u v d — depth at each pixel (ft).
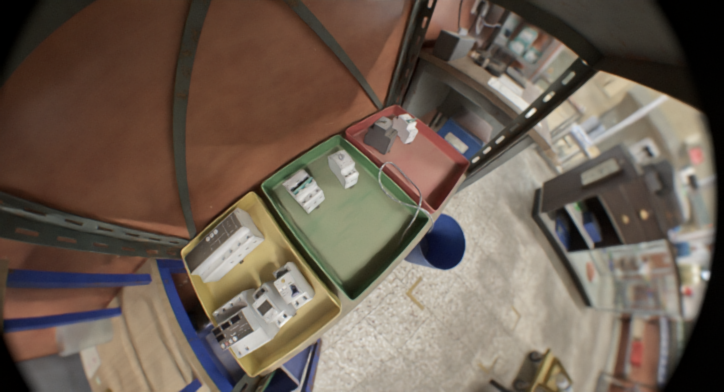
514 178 3.680
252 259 0.958
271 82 0.652
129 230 0.464
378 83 1.226
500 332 2.012
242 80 0.541
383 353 1.985
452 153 1.351
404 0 0.592
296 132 1.080
